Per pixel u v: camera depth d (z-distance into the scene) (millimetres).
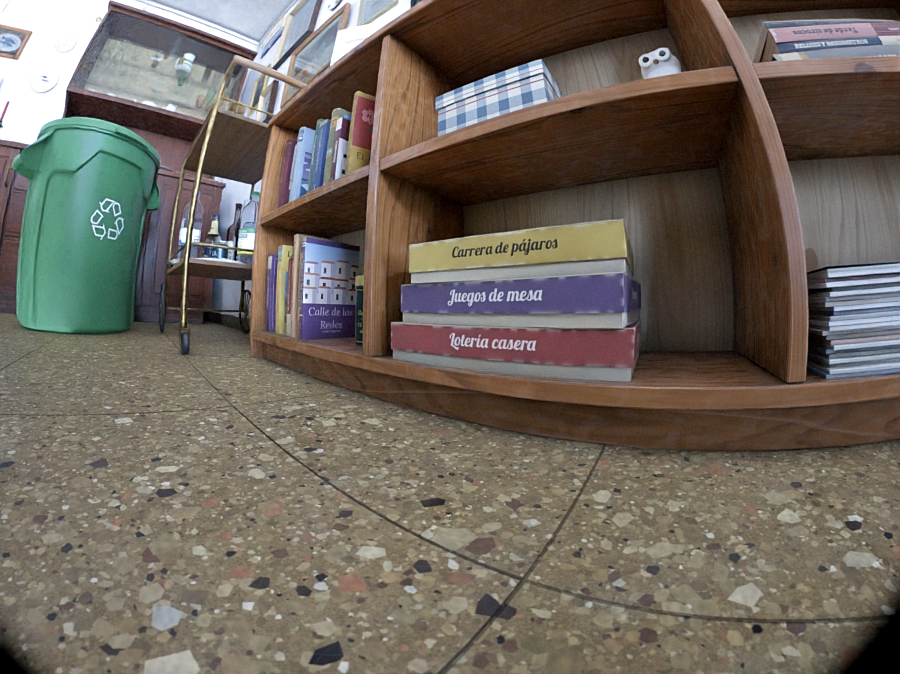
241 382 485
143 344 689
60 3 760
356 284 580
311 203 613
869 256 186
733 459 174
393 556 134
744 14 281
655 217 421
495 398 351
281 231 813
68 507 83
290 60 1414
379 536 152
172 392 360
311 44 1309
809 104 161
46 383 232
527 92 358
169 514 124
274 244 796
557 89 389
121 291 826
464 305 373
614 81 461
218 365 592
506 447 290
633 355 254
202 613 66
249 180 1289
